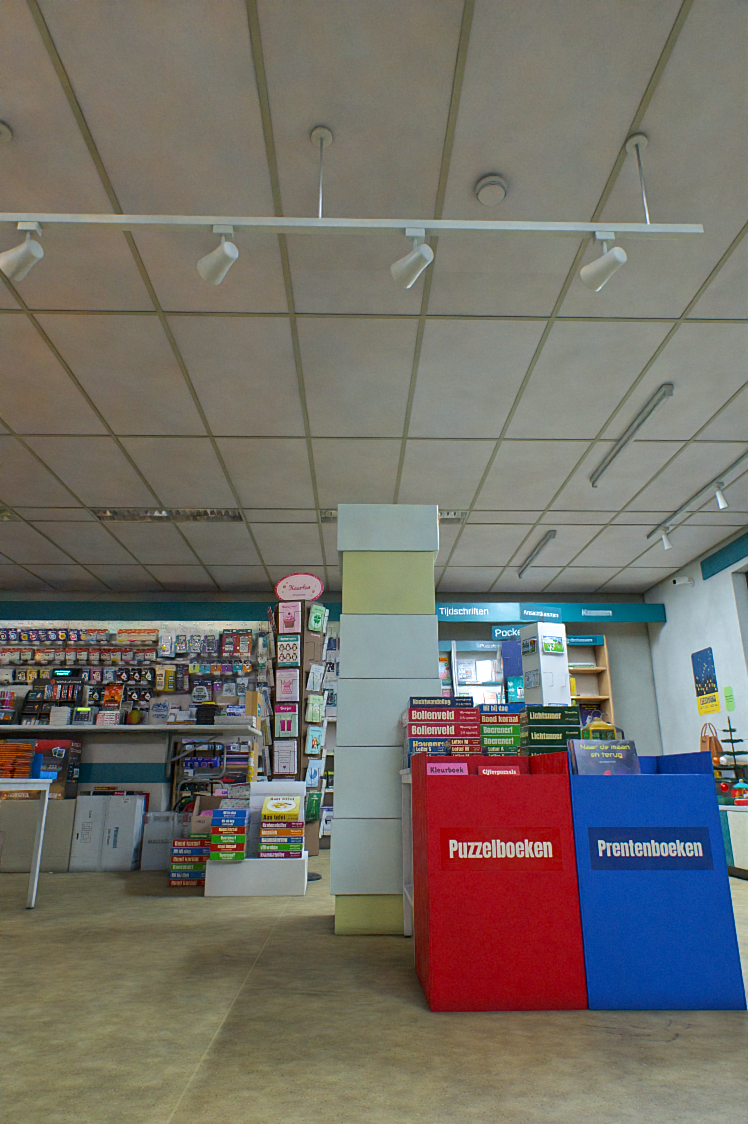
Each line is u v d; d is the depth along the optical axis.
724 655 6.230
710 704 6.467
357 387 3.811
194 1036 1.766
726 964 1.992
